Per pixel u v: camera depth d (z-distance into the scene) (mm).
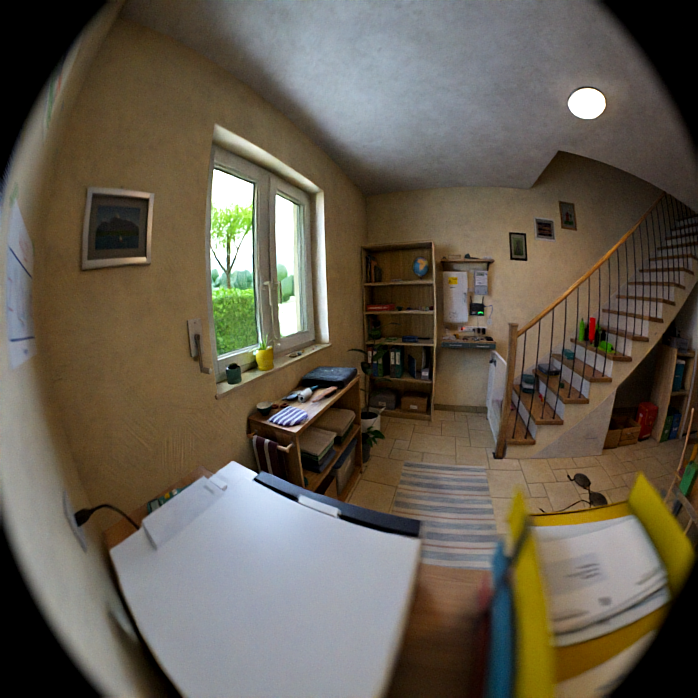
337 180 2091
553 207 1954
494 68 702
